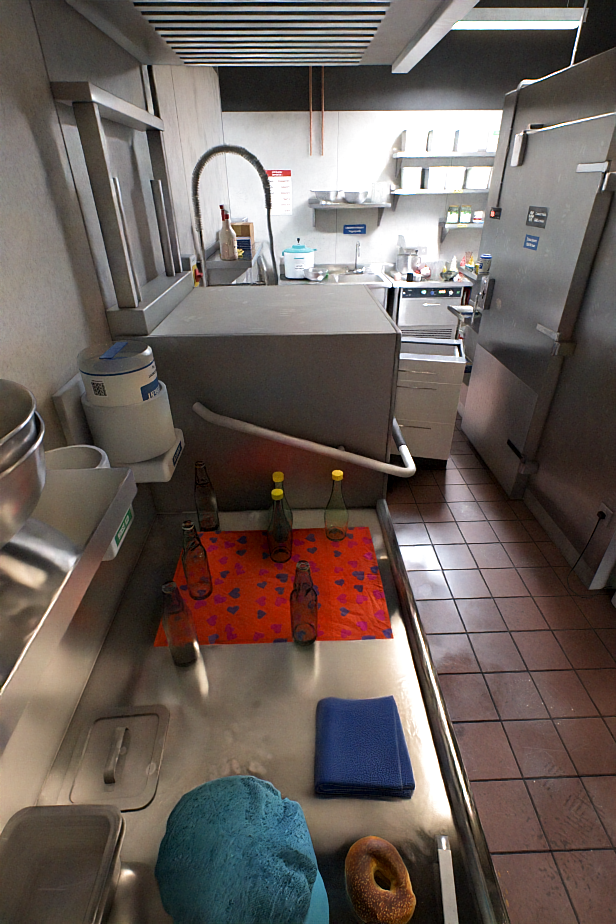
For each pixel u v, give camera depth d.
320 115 4.495
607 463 2.123
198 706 0.886
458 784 0.737
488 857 0.657
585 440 2.282
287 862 0.597
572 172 2.191
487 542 2.599
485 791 1.533
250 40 1.177
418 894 0.648
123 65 1.296
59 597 0.361
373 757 0.785
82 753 0.810
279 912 0.559
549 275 2.411
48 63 0.894
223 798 0.662
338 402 1.231
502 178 3.089
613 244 2.046
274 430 1.270
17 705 0.305
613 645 2.013
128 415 0.892
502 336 2.980
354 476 1.363
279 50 1.265
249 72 4.303
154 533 1.330
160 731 0.840
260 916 0.553
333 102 4.445
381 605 1.094
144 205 1.448
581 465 2.319
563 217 2.273
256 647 0.998
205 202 2.453
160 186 1.396
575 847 1.402
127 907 0.639
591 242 2.131
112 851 0.595
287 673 0.944
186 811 0.662
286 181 4.777
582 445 2.307
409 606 1.049
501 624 2.115
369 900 0.622
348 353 1.159
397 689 0.912
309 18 1.026
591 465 2.240
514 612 2.173
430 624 2.118
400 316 4.919
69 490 0.483
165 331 1.160
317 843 0.699
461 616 2.156
